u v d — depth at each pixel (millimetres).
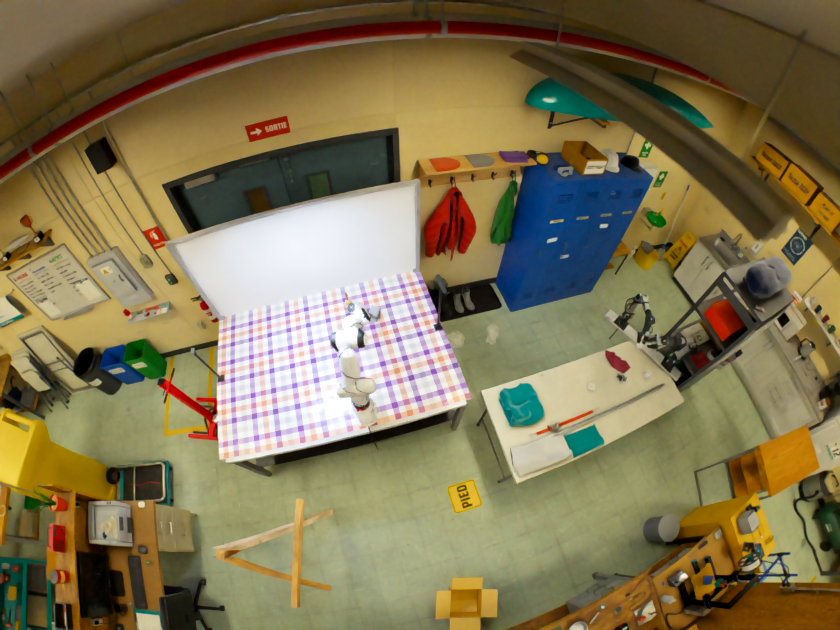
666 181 3371
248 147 1995
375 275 2955
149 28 1092
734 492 2398
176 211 2145
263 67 1595
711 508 2109
